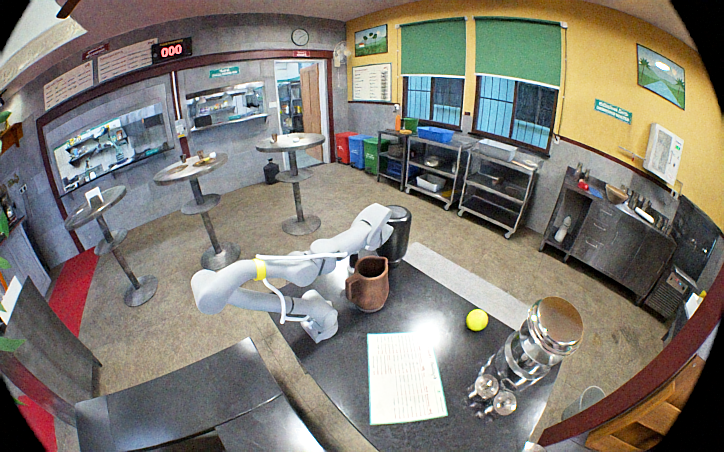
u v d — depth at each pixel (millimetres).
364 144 3830
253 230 2532
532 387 410
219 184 3384
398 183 3657
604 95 1117
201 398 612
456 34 2186
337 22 3381
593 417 292
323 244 562
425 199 3142
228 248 2174
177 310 1464
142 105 2069
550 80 1573
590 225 1416
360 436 816
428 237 2356
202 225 2635
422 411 436
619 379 528
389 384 518
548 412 664
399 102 3419
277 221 2699
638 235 957
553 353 319
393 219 733
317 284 870
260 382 732
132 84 1832
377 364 577
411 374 539
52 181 1270
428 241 2295
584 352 899
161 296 1561
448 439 352
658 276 704
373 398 484
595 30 822
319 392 1051
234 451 448
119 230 1396
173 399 564
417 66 2862
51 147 1121
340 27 3470
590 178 1568
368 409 456
